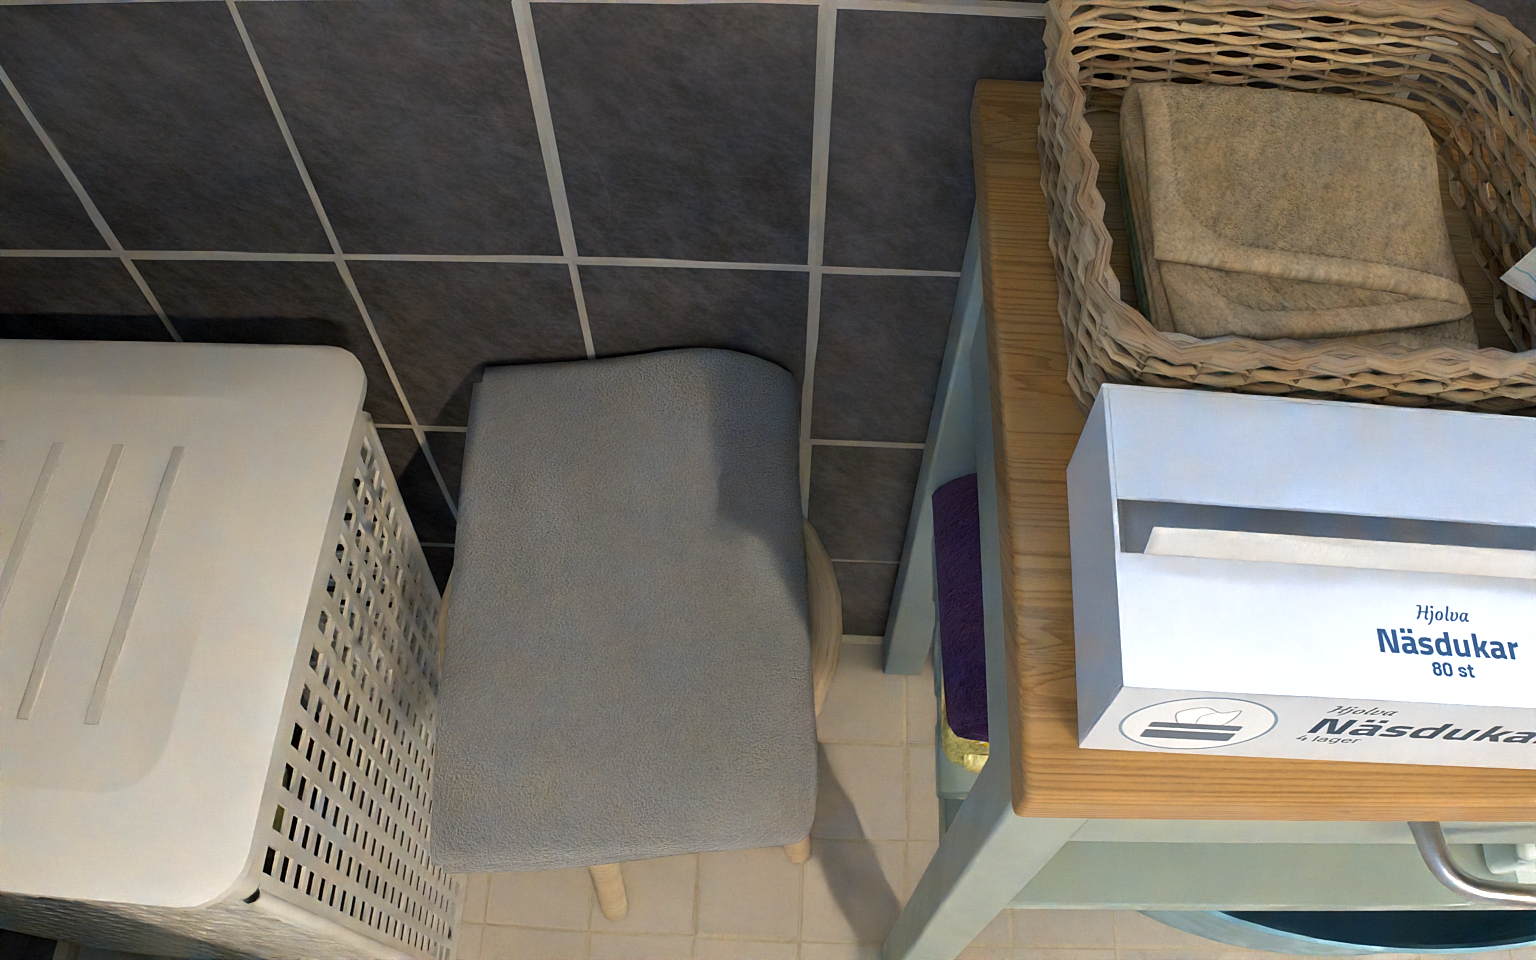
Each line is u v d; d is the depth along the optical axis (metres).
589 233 0.723
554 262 0.748
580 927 1.099
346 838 0.745
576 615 0.725
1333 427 0.419
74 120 0.646
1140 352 0.427
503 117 0.641
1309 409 0.423
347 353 0.709
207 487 0.647
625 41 0.594
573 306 0.786
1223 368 0.424
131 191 0.697
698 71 0.610
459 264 0.751
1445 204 0.554
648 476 0.778
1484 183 0.536
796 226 0.711
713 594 0.744
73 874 0.542
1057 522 0.469
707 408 0.789
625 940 1.093
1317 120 0.507
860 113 0.632
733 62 0.604
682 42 0.594
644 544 0.758
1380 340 0.464
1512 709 0.366
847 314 0.783
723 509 0.772
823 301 0.772
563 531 0.752
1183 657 0.373
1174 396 0.425
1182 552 0.391
